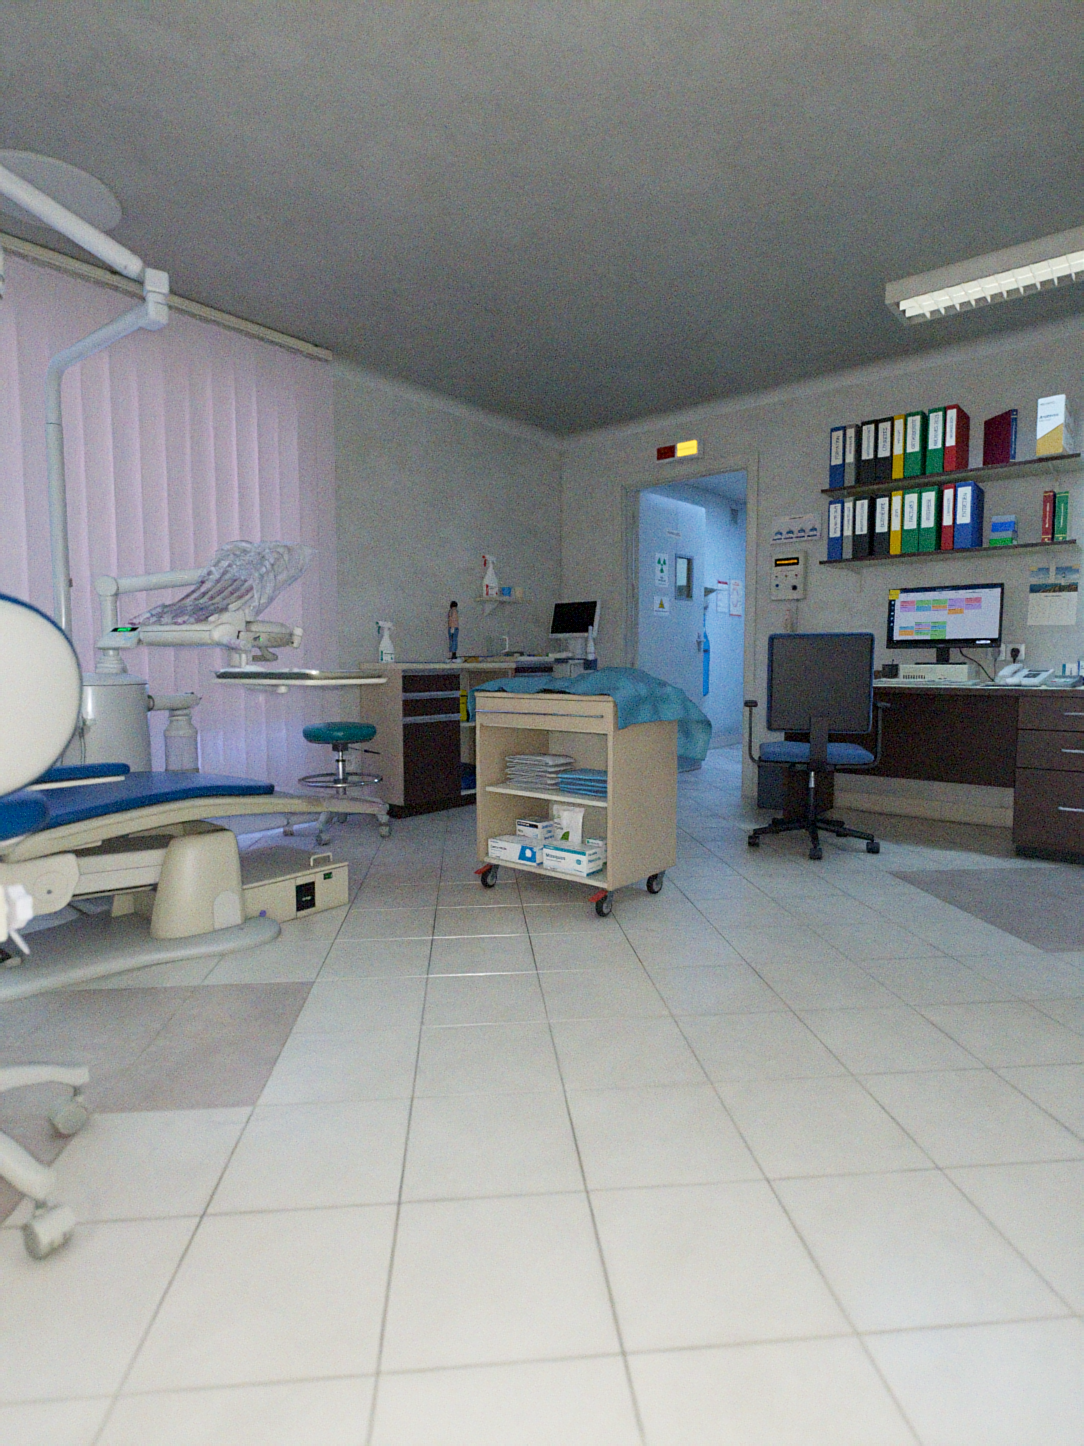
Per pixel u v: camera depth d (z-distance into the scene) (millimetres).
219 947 2295
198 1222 1195
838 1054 1701
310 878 2651
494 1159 1344
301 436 3962
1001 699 3914
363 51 2076
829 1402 902
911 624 4059
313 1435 865
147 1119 1465
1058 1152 1360
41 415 3084
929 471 3879
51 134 2399
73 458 3178
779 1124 1444
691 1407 896
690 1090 1560
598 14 1960
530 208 2796
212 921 2360
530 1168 1320
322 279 3310
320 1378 935
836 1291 1061
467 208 2795
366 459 4381
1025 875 3120
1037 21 1984
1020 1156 1349
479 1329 1002
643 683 2675
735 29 2007
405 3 1926
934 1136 1407
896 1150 1367
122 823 2128
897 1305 1037
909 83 2196
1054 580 3814
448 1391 917
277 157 2511
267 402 3821
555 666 5271
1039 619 3873
